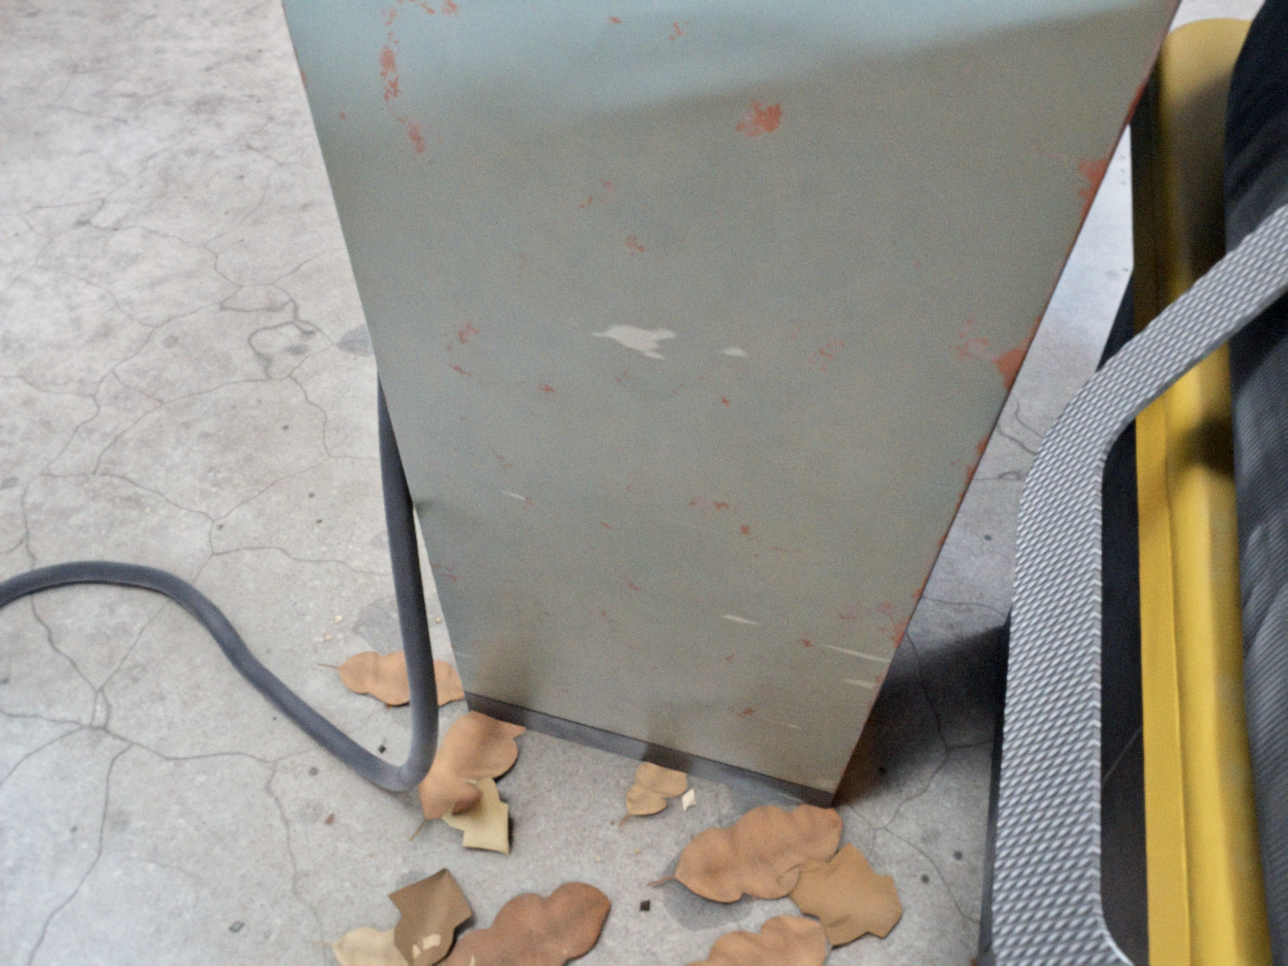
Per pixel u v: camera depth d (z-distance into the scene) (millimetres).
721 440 406
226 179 1072
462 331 400
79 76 1194
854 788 667
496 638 597
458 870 631
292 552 777
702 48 283
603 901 613
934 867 636
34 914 611
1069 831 207
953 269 315
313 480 822
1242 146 321
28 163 1085
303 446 844
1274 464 237
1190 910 230
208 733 685
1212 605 267
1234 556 276
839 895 624
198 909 614
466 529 513
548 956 596
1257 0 1354
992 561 782
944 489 392
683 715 605
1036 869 209
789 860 633
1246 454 251
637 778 666
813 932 607
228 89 1181
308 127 1135
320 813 652
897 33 265
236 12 1293
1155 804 262
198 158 1095
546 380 409
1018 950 202
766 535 446
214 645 726
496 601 562
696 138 305
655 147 311
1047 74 262
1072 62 258
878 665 501
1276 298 240
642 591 511
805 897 623
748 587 481
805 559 452
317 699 701
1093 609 235
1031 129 274
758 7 270
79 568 747
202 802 655
